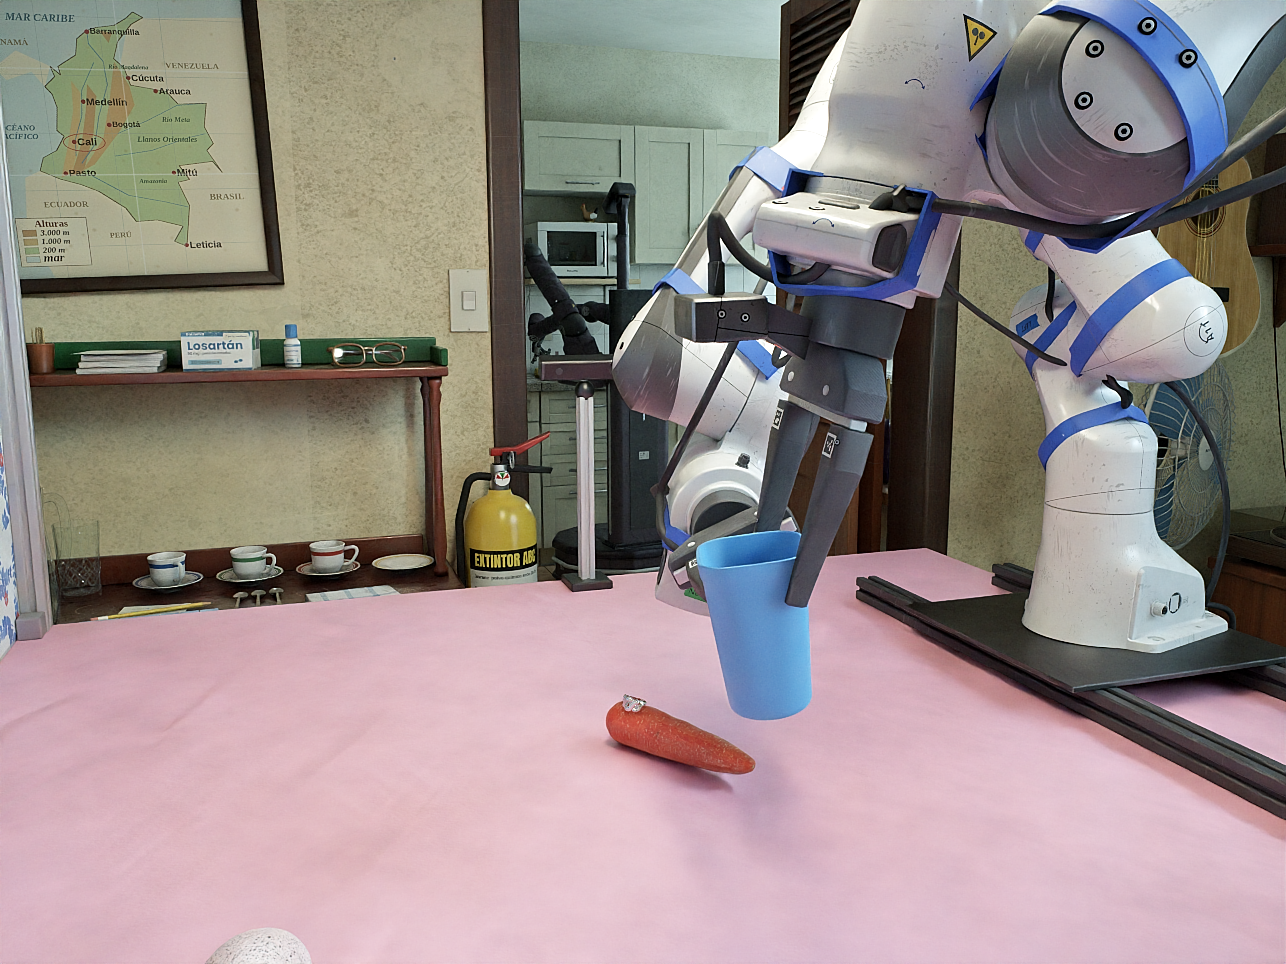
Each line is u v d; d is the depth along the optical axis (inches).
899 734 39.04
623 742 37.64
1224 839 31.40
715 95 221.74
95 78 67.65
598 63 213.01
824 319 22.74
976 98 21.00
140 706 42.01
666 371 34.44
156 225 70.06
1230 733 39.02
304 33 71.55
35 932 26.99
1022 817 32.77
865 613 54.06
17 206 67.38
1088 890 28.72
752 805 33.61
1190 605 46.18
